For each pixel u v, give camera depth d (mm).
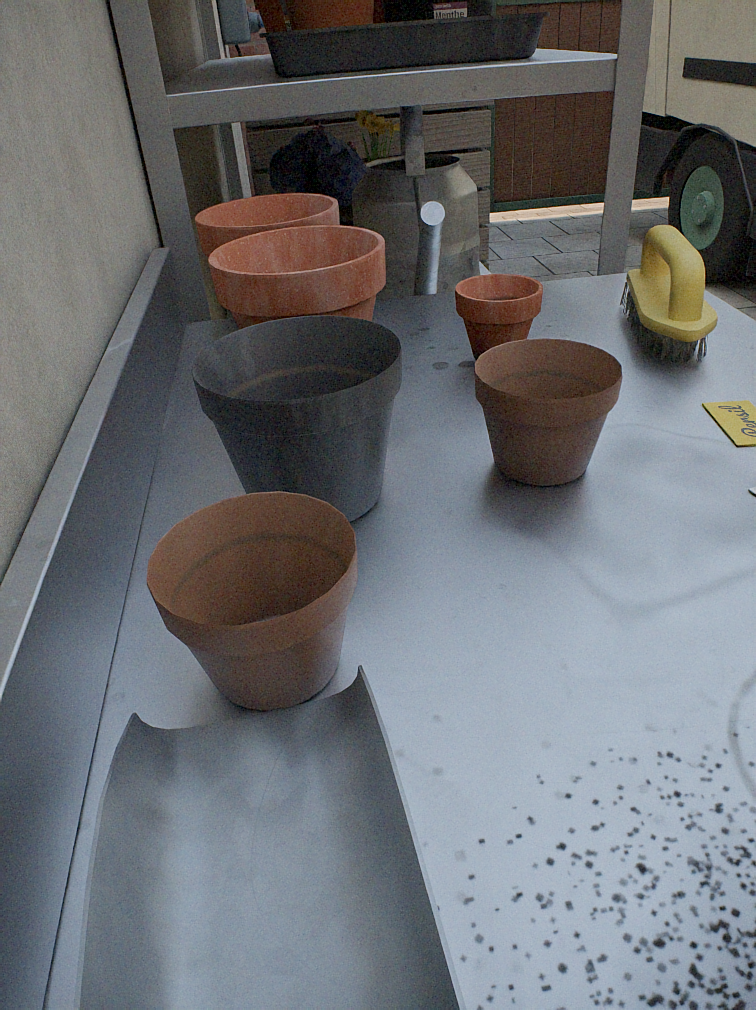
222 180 1747
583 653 328
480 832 260
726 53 2437
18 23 385
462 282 584
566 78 722
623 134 758
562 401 390
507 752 287
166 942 227
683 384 545
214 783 283
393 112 1929
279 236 557
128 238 605
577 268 3164
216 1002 216
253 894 244
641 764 278
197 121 695
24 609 260
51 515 311
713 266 2766
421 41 742
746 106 2384
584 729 294
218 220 653
